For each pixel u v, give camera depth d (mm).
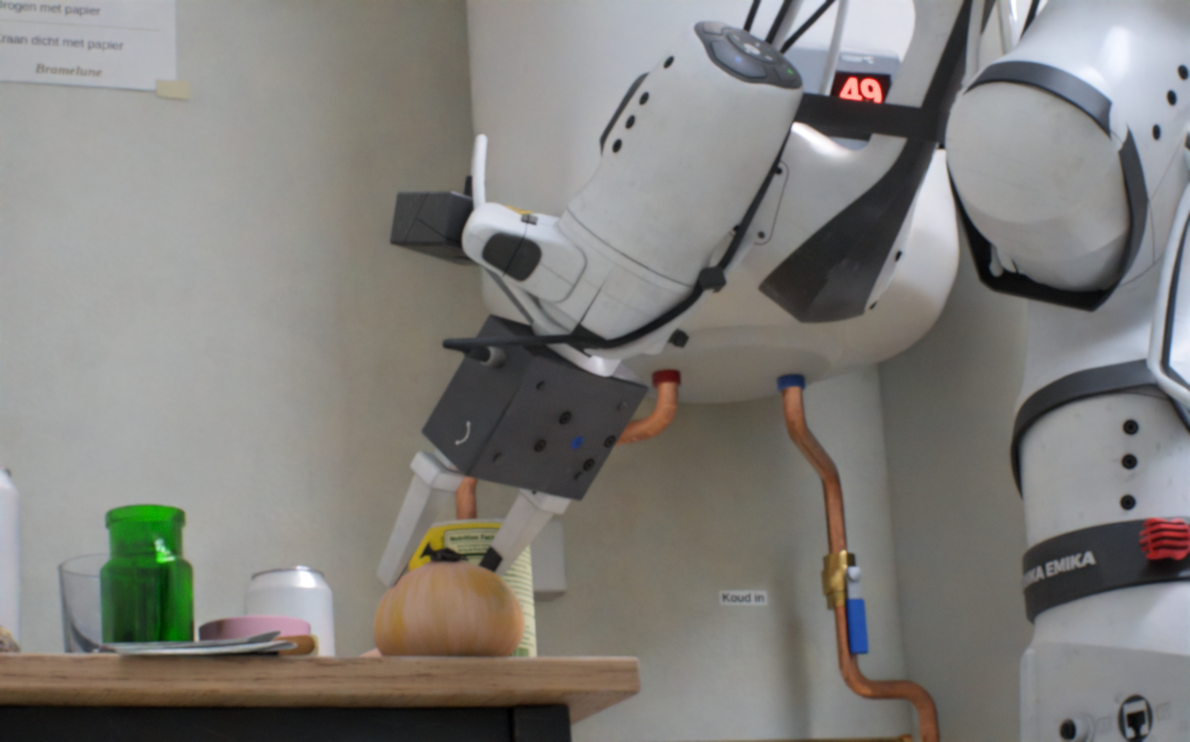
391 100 2541
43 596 2282
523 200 2222
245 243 2445
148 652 1373
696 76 1410
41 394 2335
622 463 2514
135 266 2401
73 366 2353
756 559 2534
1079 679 1274
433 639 1463
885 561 2582
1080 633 1283
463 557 1568
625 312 1434
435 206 1526
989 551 2404
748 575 2526
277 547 2371
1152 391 1313
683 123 1409
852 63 2174
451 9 2593
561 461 1493
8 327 2342
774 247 1494
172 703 1409
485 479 1460
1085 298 1383
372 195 2505
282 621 1787
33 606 2276
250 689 1395
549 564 2407
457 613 1463
